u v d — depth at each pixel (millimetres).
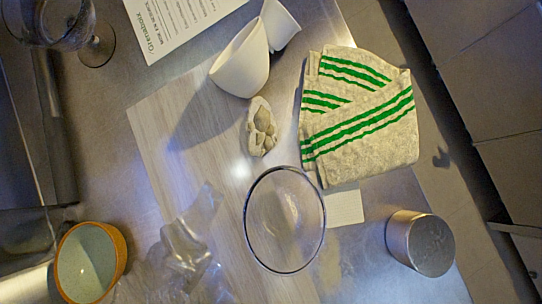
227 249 384
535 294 1231
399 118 369
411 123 365
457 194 1284
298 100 410
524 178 997
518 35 838
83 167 400
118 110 409
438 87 1344
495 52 925
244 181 395
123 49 421
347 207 391
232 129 404
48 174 399
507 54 891
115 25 425
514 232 1128
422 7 1147
